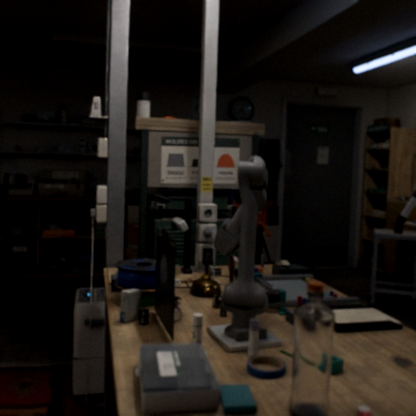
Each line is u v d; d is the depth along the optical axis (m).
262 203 1.499
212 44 2.025
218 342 1.223
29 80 4.671
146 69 4.949
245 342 1.193
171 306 1.231
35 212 4.774
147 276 1.492
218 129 2.269
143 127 2.179
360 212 5.688
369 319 1.407
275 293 1.504
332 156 5.676
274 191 5.381
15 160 4.691
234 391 0.923
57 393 2.354
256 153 2.325
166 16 3.216
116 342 1.205
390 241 5.070
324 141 5.636
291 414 0.872
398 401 0.930
